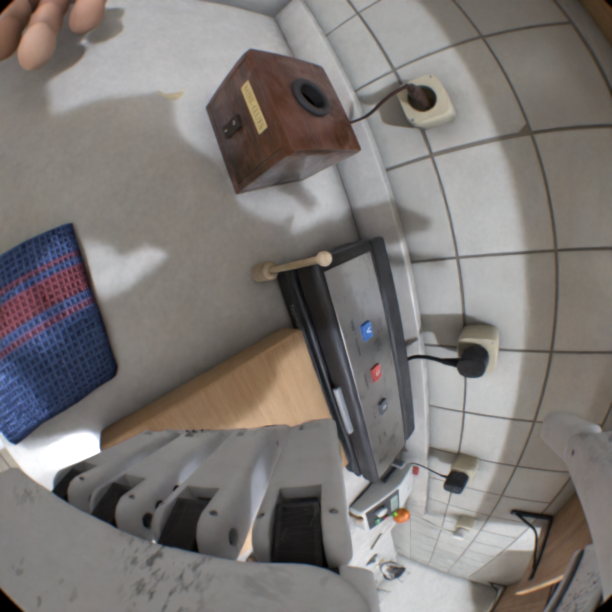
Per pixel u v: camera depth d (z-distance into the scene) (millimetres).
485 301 298
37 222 111
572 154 128
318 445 53
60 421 121
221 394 199
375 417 298
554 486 227
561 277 198
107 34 93
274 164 192
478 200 254
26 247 97
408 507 612
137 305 185
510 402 303
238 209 254
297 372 257
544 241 204
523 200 207
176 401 176
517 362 280
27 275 100
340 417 307
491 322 300
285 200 297
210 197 231
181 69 182
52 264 119
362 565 568
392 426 333
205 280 231
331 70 277
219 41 206
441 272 336
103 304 163
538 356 250
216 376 205
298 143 176
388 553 729
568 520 136
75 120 116
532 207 201
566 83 81
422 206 317
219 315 241
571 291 191
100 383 148
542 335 240
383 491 403
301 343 261
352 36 233
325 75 202
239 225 256
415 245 351
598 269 150
